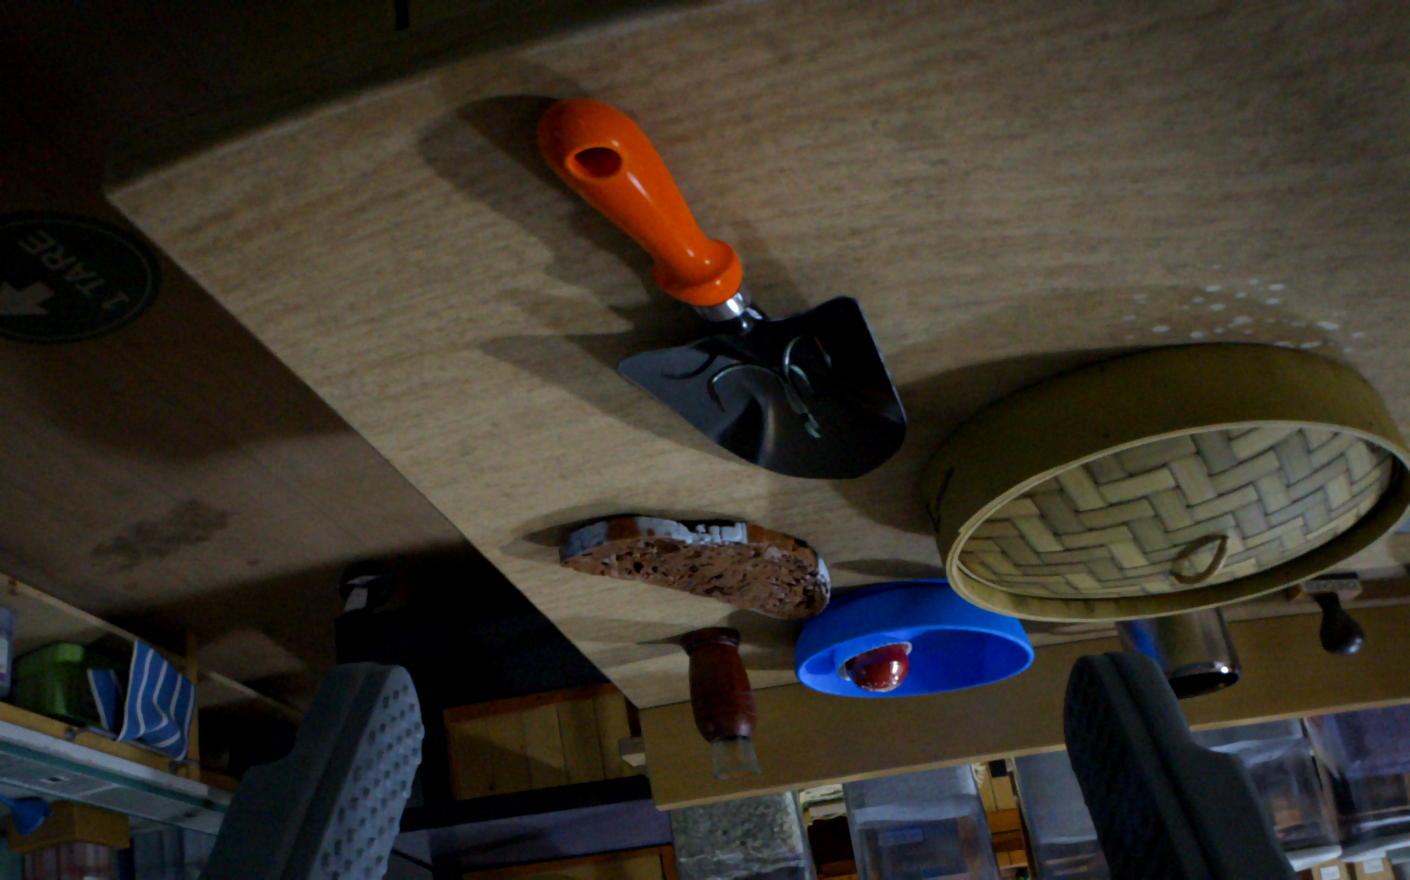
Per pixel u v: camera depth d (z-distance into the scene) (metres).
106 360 1.277
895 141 0.253
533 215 0.278
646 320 0.347
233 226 0.255
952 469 0.458
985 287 0.337
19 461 1.478
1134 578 0.515
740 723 0.671
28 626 1.925
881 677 0.692
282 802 0.128
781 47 0.212
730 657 0.679
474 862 2.490
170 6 0.739
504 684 2.548
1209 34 0.211
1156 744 0.130
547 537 0.522
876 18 0.203
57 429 1.419
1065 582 0.534
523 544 0.526
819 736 0.806
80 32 0.748
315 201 0.253
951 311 0.353
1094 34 0.210
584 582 0.584
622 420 0.418
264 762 2.753
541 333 0.348
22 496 1.589
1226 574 0.517
